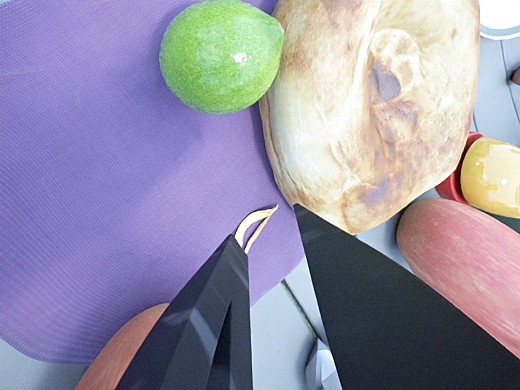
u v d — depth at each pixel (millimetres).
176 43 109
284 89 144
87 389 119
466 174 273
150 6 141
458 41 213
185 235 162
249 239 184
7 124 117
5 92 116
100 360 126
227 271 74
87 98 131
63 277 133
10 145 119
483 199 271
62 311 134
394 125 206
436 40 208
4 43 114
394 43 204
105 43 133
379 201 178
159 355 53
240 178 176
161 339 55
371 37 152
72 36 126
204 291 63
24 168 122
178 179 156
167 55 113
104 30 132
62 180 129
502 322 209
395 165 195
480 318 215
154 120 147
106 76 135
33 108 121
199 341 56
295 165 153
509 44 339
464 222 225
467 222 226
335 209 168
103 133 136
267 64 111
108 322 146
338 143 149
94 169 136
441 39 209
